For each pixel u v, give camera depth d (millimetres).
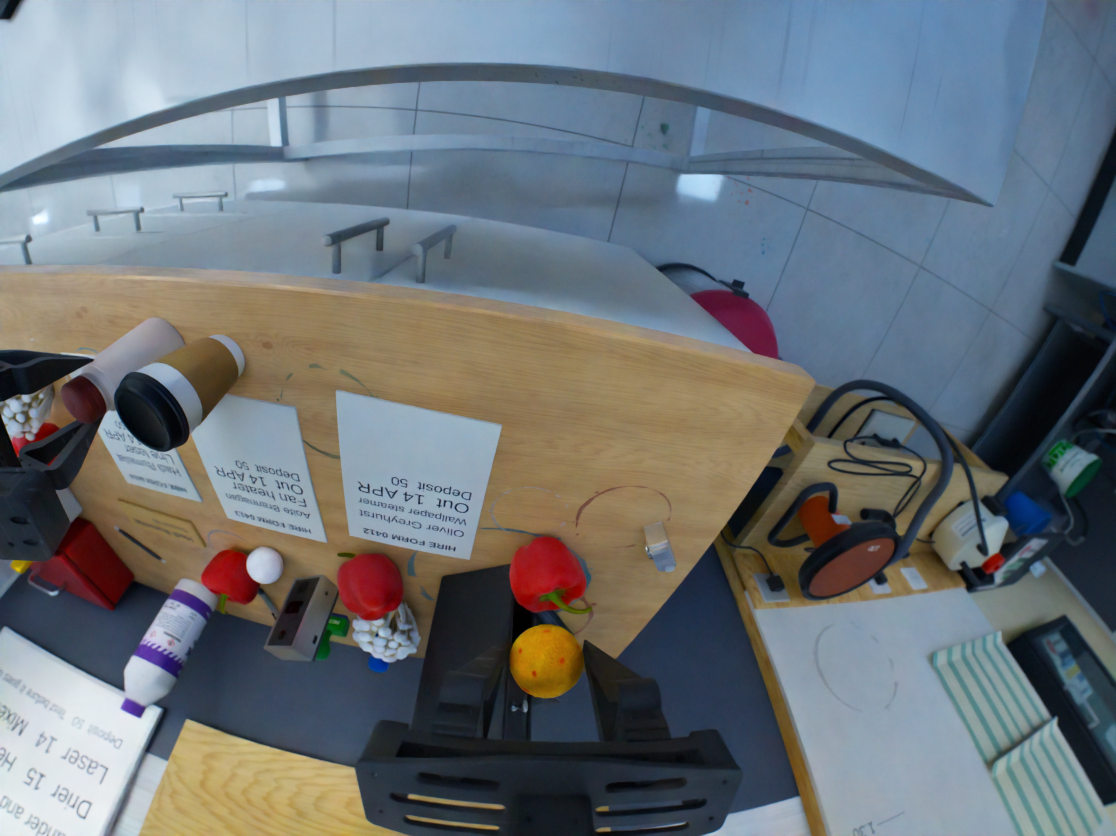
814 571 693
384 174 939
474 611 409
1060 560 1097
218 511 415
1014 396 1234
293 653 395
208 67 160
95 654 437
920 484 799
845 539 634
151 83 157
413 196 980
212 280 252
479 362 299
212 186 901
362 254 441
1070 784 321
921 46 144
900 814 392
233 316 269
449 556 446
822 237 1017
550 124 877
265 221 582
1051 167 721
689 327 418
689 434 340
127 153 371
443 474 363
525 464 360
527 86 819
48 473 164
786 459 1317
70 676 376
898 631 763
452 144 795
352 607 386
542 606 391
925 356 1243
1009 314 1097
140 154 395
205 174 877
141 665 388
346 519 411
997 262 979
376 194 970
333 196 964
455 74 205
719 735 127
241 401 314
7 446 131
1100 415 928
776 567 908
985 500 817
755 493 1280
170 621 462
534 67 183
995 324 1131
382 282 356
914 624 783
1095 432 911
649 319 409
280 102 703
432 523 406
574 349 293
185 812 309
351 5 153
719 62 175
